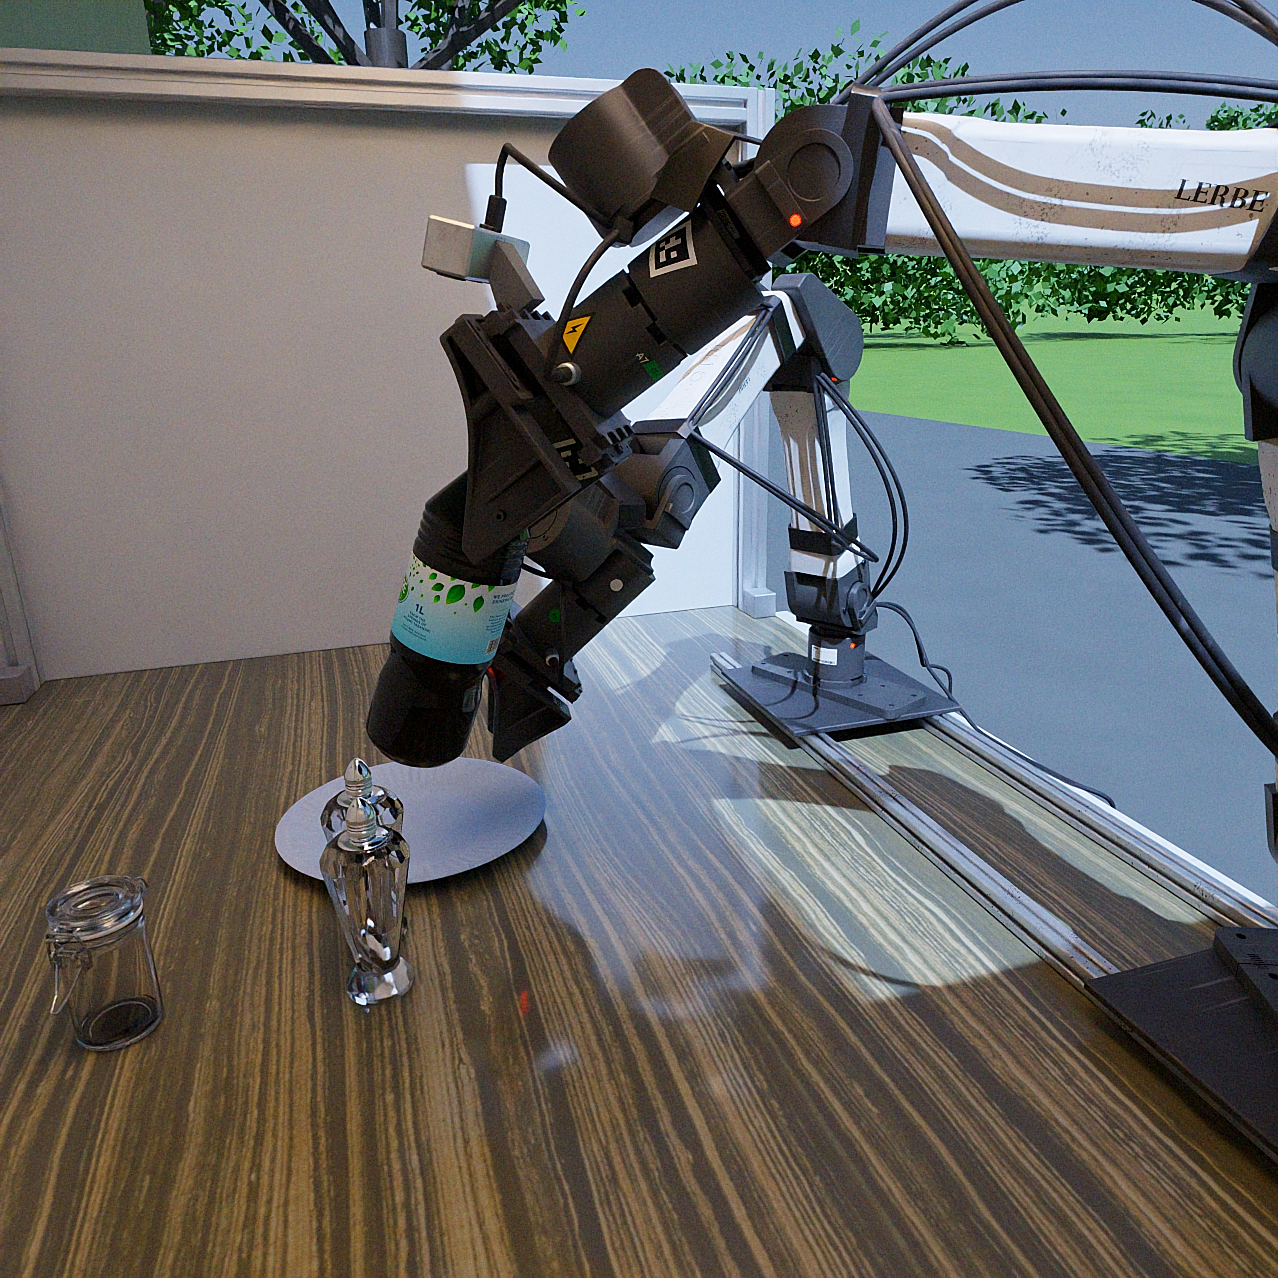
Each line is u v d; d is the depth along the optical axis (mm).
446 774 927
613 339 482
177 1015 619
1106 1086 546
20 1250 461
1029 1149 506
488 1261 451
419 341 1249
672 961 661
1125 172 415
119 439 1176
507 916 716
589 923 705
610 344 483
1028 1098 539
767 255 444
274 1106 544
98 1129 531
